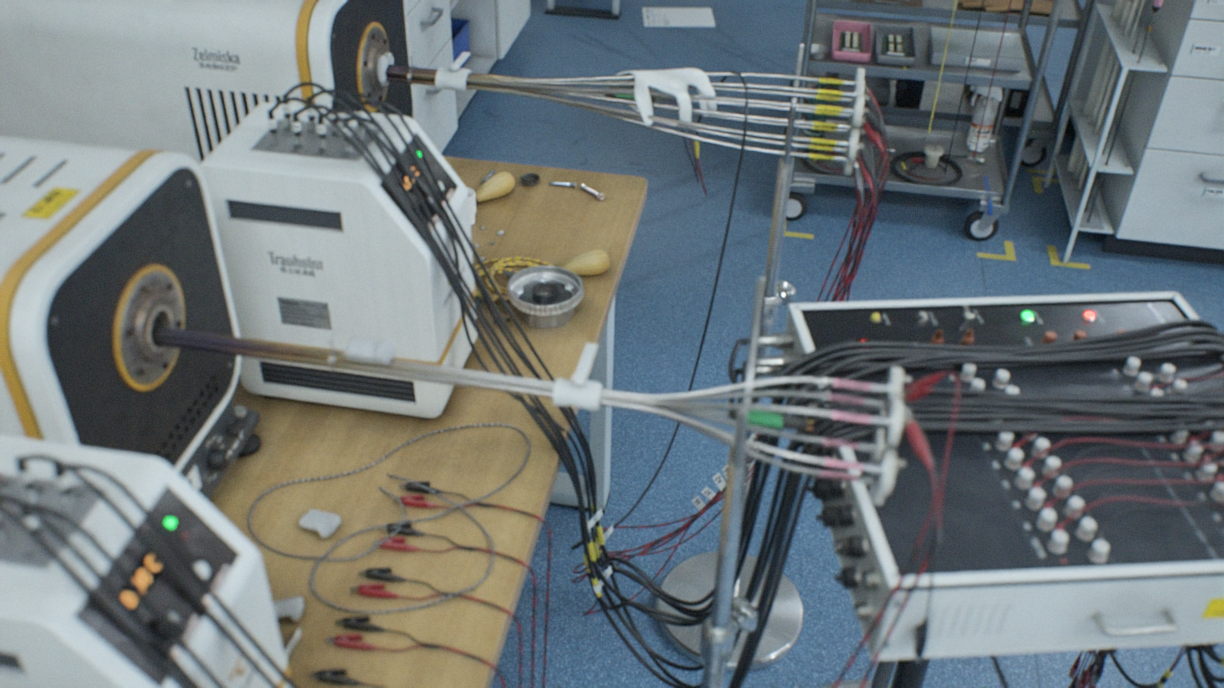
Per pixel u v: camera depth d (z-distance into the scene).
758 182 3.741
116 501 0.926
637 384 2.896
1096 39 3.743
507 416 1.588
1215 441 1.225
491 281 1.507
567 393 1.132
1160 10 3.171
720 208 3.603
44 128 1.713
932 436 1.241
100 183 1.156
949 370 1.333
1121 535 1.127
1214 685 1.441
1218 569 1.087
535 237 1.963
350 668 1.248
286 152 1.409
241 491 1.463
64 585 0.857
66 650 0.845
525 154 3.872
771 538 1.418
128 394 1.175
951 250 3.426
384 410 1.568
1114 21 3.270
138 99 1.651
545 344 1.721
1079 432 1.225
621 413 2.805
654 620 2.297
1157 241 3.302
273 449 1.527
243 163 1.383
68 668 0.859
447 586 1.343
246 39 1.565
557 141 3.951
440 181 1.488
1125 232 3.303
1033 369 1.337
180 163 1.215
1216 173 3.151
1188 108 3.059
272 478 1.483
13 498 0.840
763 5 5.006
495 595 1.333
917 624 1.106
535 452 1.530
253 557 1.010
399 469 1.500
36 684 0.881
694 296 3.212
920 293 3.241
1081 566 1.094
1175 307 1.443
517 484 1.481
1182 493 1.176
